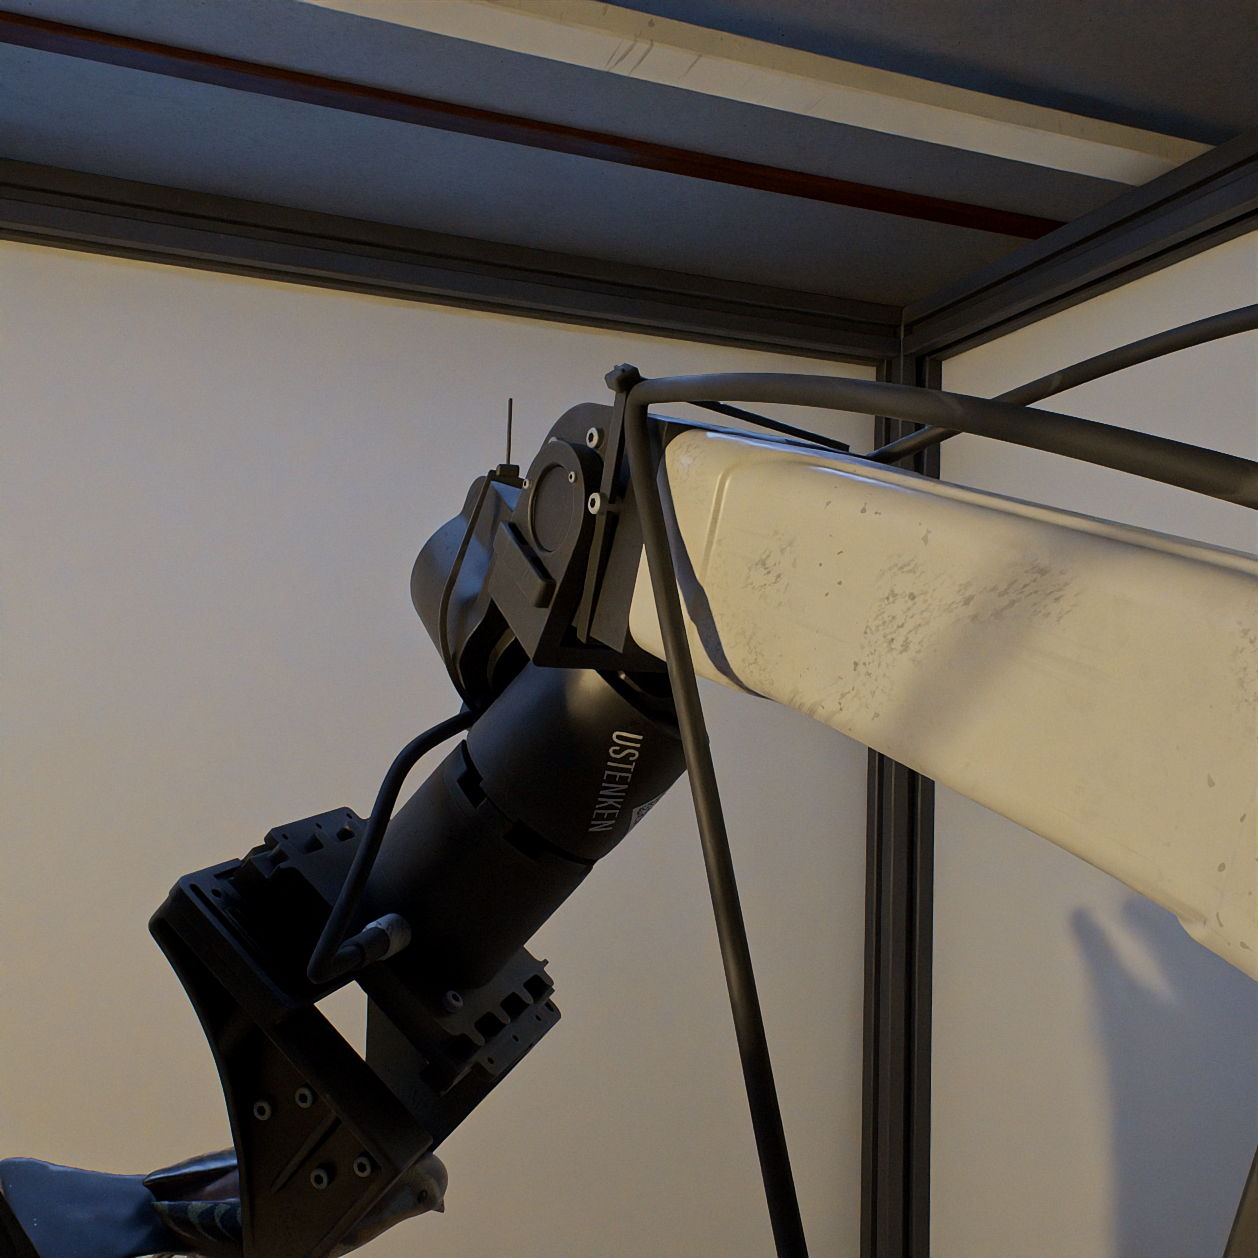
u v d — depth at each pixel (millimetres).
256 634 871
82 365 839
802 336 989
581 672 351
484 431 935
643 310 942
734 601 277
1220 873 177
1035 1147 885
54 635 826
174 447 857
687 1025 973
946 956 991
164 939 352
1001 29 1184
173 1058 841
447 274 889
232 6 1187
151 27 1230
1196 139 1397
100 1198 370
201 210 832
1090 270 817
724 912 254
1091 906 843
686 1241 965
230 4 1183
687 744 267
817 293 1938
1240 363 749
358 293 907
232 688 864
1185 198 756
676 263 1825
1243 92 1293
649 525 285
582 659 335
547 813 355
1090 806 200
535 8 608
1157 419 809
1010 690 216
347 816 425
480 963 373
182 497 858
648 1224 955
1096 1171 828
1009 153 740
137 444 849
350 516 897
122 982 832
